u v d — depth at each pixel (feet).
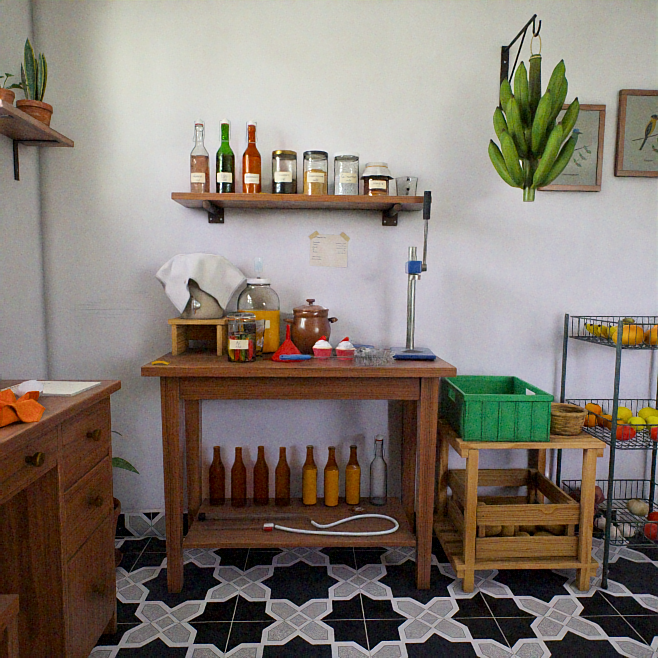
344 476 6.944
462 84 6.522
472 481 5.595
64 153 6.423
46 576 3.929
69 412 3.844
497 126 5.760
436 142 6.578
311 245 6.639
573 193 6.703
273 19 6.366
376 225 6.647
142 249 6.567
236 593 5.663
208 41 6.362
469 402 5.591
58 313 6.603
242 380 5.468
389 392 5.539
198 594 5.638
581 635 5.040
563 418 5.817
